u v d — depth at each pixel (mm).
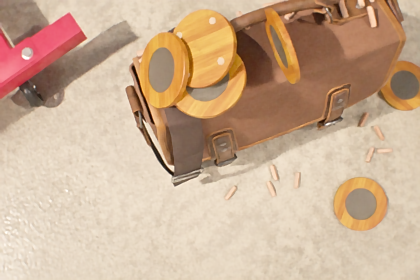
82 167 1099
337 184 1081
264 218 1073
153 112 794
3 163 1104
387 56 844
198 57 734
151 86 781
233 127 869
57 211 1084
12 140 1112
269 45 805
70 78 1131
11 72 998
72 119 1116
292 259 1058
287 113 887
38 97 1114
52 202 1088
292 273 1054
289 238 1065
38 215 1084
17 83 1027
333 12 797
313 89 849
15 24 1156
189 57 742
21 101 1126
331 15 764
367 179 1072
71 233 1076
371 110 1105
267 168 1090
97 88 1126
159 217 1078
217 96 739
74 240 1074
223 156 944
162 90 763
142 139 1106
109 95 1123
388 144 1092
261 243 1065
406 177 1080
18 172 1100
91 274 1062
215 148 899
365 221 1058
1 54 1005
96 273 1062
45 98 1125
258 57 802
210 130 856
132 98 825
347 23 808
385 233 1062
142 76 796
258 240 1066
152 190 1088
